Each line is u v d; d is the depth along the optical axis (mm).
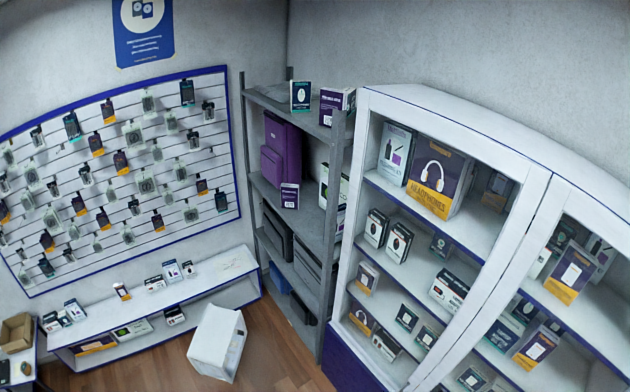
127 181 1383
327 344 1504
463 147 570
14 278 936
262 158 1741
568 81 517
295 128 1519
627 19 267
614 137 430
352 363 1297
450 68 855
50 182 960
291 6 1512
